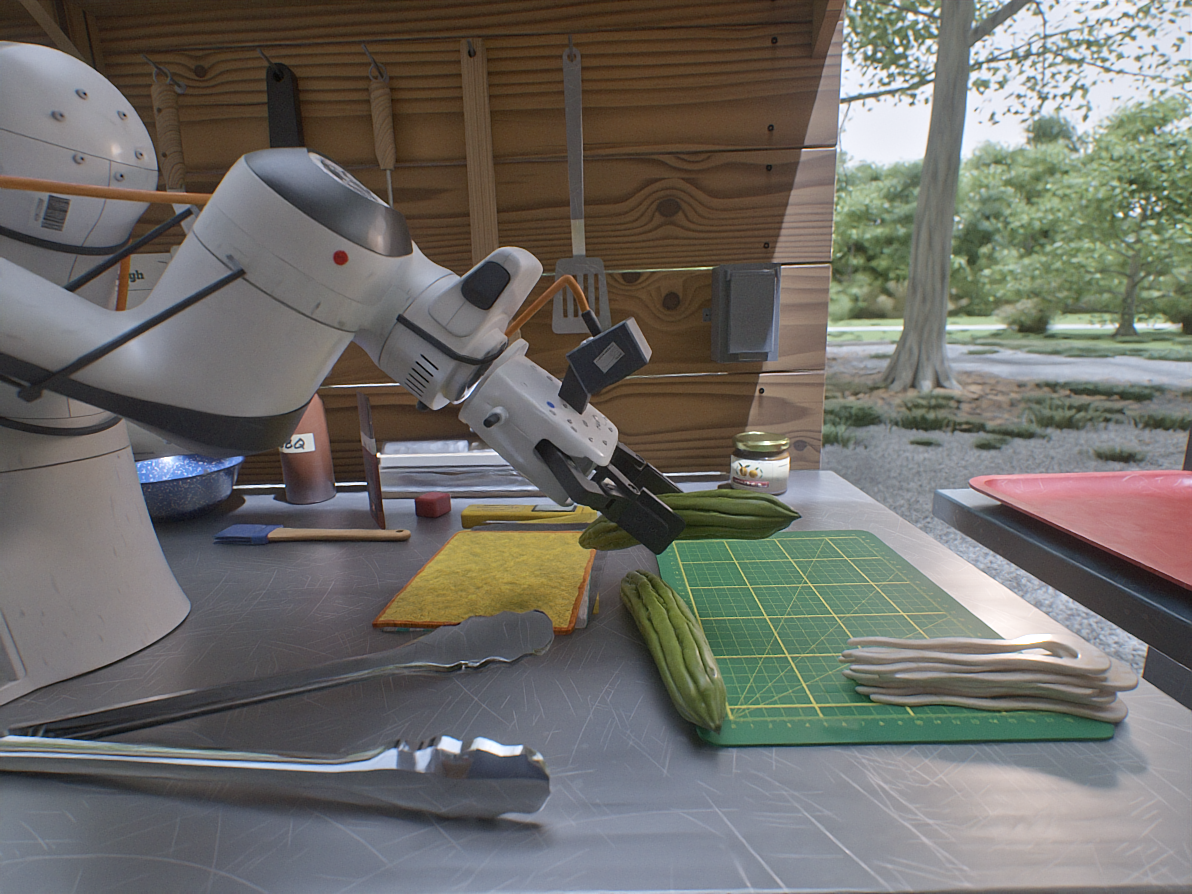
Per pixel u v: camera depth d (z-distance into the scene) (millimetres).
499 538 589
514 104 726
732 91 719
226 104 730
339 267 304
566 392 409
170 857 253
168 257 771
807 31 703
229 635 435
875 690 337
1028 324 21077
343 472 834
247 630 441
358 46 714
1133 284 17002
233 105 731
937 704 330
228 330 297
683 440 816
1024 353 12878
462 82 683
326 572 540
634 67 715
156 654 413
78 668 389
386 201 753
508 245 763
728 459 821
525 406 380
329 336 326
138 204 365
